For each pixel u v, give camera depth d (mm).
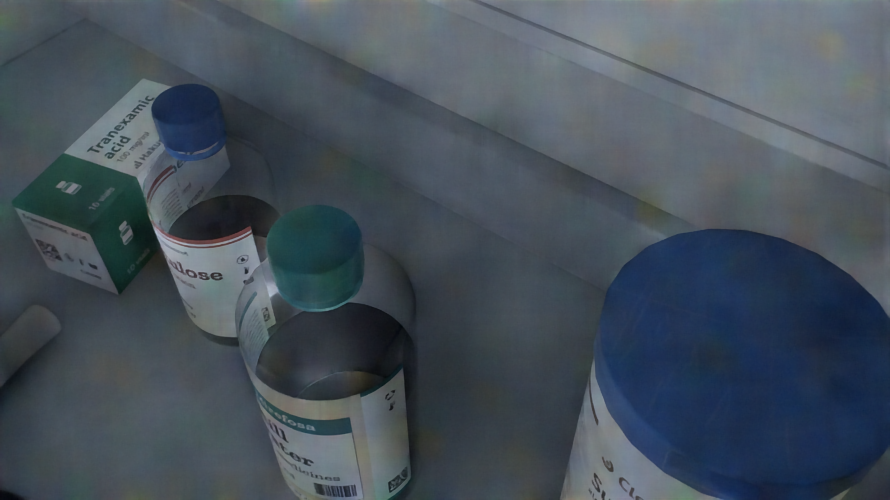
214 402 468
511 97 495
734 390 280
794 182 413
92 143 517
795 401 277
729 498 260
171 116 386
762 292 307
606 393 293
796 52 312
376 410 343
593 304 516
